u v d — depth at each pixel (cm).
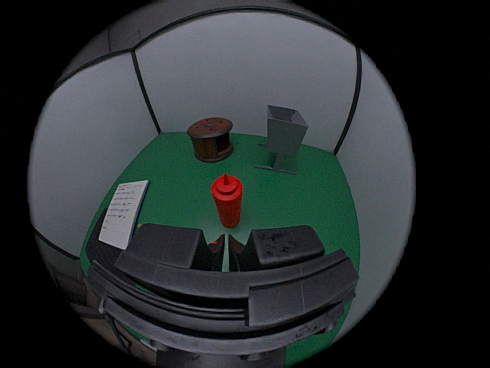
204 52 29.7
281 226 29.6
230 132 62.5
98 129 32.4
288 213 31.6
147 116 60.7
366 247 13.9
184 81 43.5
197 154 48.9
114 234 29.1
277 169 41.0
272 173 41.7
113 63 19.4
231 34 20.5
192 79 42.2
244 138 57.7
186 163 50.0
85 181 31.1
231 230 30.9
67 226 18.5
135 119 52.9
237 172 43.6
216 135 38.7
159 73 39.9
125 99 40.6
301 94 33.6
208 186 41.0
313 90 29.4
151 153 60.0
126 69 29.6
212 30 19.4
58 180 14.9
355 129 25.7
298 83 30.4
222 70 36.3
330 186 34.7
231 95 45.5
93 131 30.0
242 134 60.4
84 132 25.1
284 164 43.9
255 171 43.1
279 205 33.6
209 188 40.4
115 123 41.1
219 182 19.9
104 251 25.9
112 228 30.6
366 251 13.1
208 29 18.9
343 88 19.7
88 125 26.0
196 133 40.1
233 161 47.5
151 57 30.7
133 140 56.5
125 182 48.0
